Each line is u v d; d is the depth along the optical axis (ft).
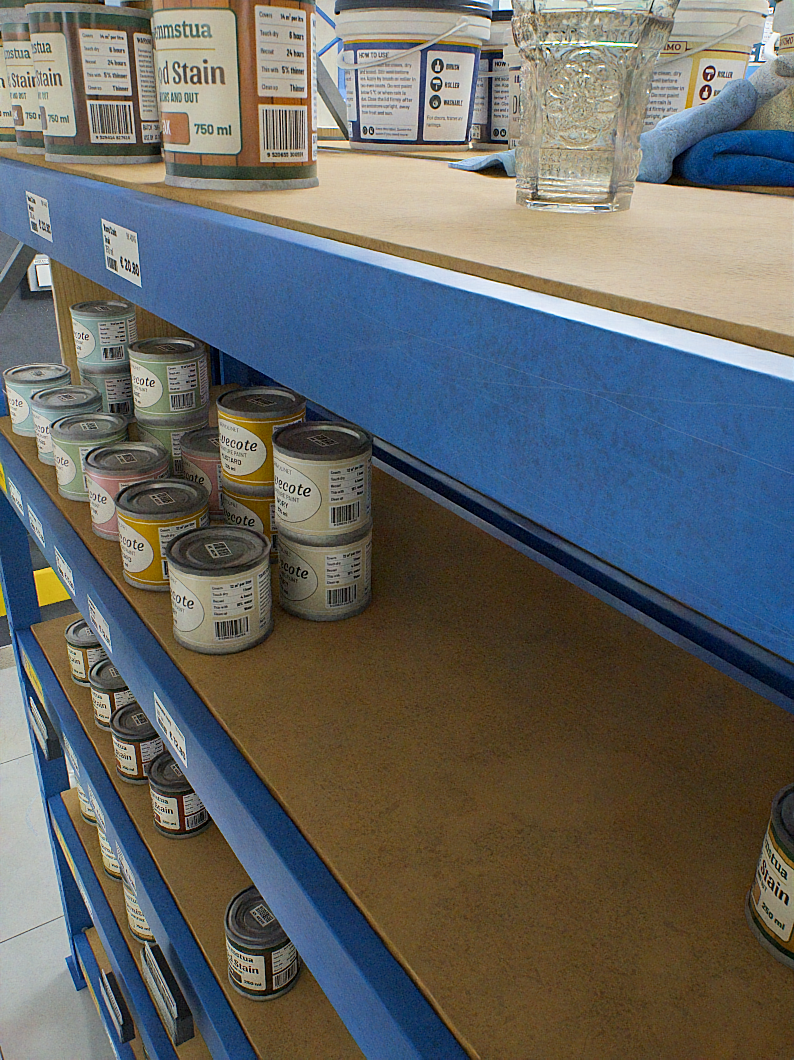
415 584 2.874
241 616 2.452
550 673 2.436
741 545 0.695
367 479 2.554
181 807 3.348
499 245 1.139
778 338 0.713
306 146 1.838
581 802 1.981
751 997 1.550
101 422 3.471
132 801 3.588
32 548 4.811
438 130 3.692
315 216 1.388
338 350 1.162
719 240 1.248
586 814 1.948
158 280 1.680
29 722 5.124
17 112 2.790
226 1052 2.664
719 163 2.323
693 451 0.714
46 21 2.310
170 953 3.064
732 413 0.676
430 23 3.458
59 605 9.300
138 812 3.534
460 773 2.058
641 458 0.763
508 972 1.584
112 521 3.073
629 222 1.430
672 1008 1.528
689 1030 1.491
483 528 3.306
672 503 0.745
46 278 7.904
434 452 1.026
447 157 3.334
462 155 3.511
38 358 8.249
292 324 1.256
